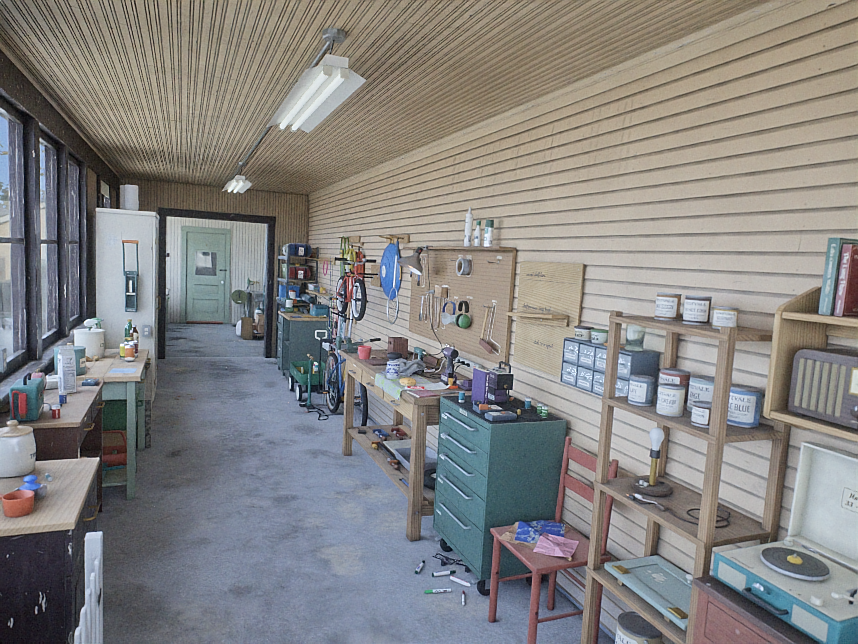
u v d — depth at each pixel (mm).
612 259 2801
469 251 4130
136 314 6041
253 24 2506
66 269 4724
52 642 1891
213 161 6495
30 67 3322
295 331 7771
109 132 5143
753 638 1600
